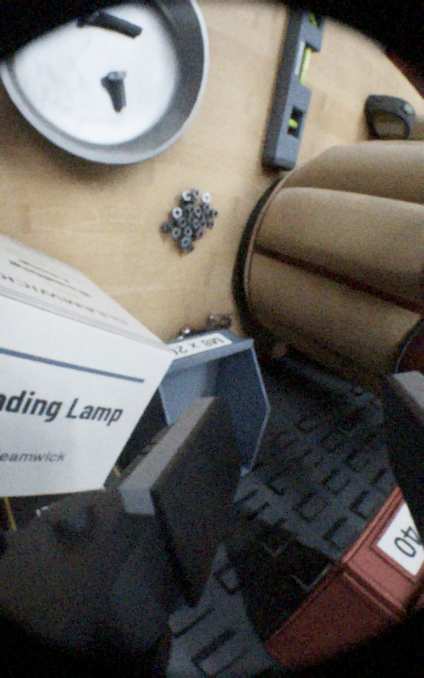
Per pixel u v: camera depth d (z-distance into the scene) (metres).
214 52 0.241
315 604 0.131
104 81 0.194
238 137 0.300
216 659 0.166
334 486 0.311
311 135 0.363
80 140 0.200
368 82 0.384
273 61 0.280
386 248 0.205
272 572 0.231
